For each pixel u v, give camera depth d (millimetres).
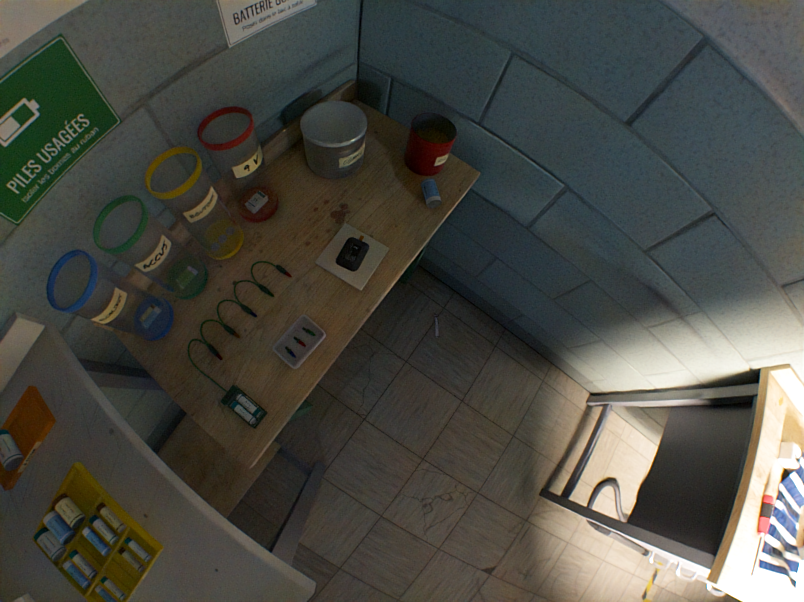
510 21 427
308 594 310
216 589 291
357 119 601
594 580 1087
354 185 687
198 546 308
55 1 155
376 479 1159
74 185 311
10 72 161
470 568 1075
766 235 381
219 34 358
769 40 200
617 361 1041
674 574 1110
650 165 475
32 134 219
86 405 335
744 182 358
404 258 648
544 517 1177
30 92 191
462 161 753
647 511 716
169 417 980
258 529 1025
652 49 323
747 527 397
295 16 444
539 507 1190
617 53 364
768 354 526
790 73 205
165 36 292
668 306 691
